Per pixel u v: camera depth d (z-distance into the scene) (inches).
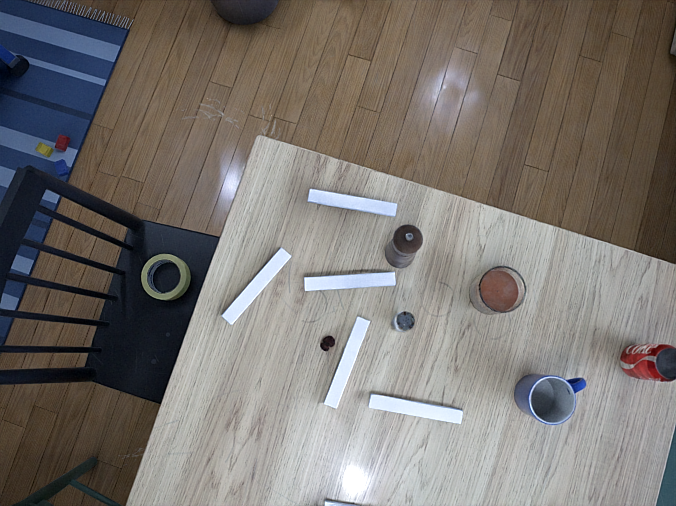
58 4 77.33
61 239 72.54
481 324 41.20
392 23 76.49
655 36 75.92
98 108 75.12
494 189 72.96
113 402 69.47
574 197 72.71
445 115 74.49
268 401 40.54
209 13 76.98
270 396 40.59
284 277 41.84
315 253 42.08
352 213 42.50
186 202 73.10
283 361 40.95
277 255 41.41
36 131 74.49
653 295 41.38
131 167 73.86
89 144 74.39
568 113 74.39
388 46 76.00
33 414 69.33
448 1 76.90
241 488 39.67
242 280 41.84
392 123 74.39
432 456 39.87
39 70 75.78
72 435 68.92
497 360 40.81
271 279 41.72
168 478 39.81
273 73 75.58
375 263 41.93
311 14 76.80
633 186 72.85
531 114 74.41
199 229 72.56
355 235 42.25
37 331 70.83
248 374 40.83
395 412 40.35
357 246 42.13
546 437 39.98
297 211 42.56
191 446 40.13
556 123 74.20
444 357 40.88
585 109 74.45
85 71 75.67
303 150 43.25
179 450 40.09
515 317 41.25
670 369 36.01
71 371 48.76
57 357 70.33
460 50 75.82
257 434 40.21
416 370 40.76
